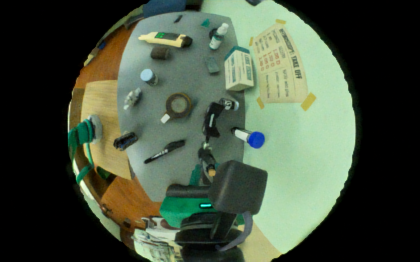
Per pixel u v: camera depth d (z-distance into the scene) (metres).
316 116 0.077
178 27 0.150
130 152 0.195
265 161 0.206
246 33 0.161
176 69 0.191
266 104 0.186
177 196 0.086
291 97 0.119
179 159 0.244
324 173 0.053
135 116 0.184
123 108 0.168
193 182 0.128
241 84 0.183
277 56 0.115
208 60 0.198
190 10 0.525
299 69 0.083
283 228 0.087
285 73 0.115
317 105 0.072
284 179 0.142
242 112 0.271
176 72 0.193
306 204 0.066
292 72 0.100
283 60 0.106
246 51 0.162
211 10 0.273
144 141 0.204
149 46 0.146
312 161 0.084
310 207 0.052
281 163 0.156
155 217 1.102
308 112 0.092
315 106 0.076
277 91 0.147
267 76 0.161
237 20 0.156
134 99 0.158
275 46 0.106
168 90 0.198
